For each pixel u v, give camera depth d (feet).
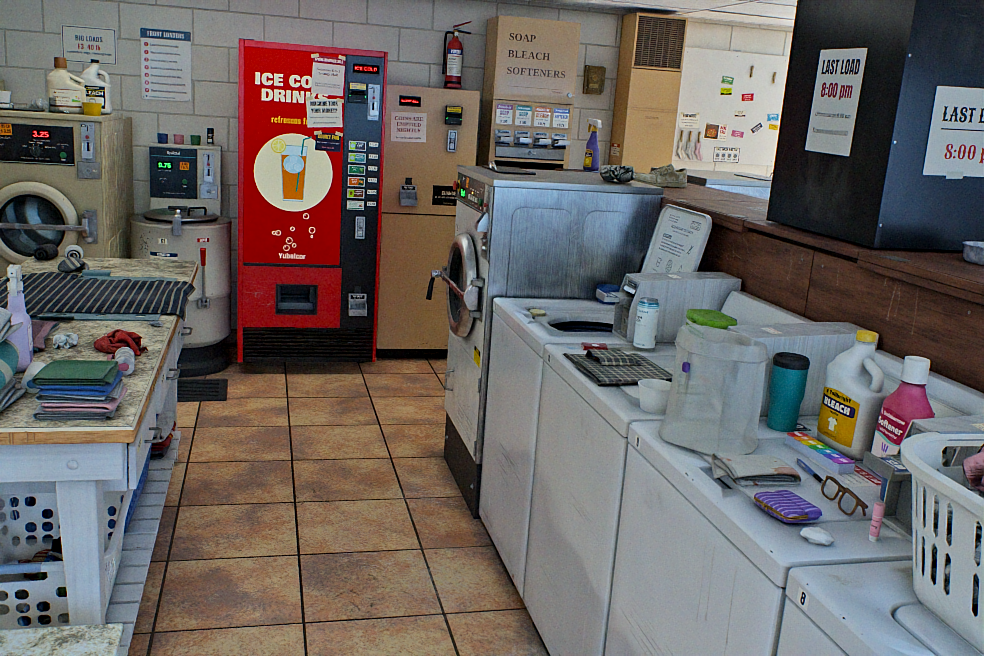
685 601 6.084
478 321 11.694
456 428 12.949
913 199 7.771
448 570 10.674
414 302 18.867
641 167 19.706
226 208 18.739
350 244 17.207
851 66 8.110
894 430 6.084
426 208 18.426
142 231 16.378
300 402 16.082
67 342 8.339
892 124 7.576
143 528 9.764
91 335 8.720
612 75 19.898
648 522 6.677
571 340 9.374
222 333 17.325
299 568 10.494
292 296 17.931
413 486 12.925
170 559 10.476
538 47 18.365
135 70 17.712
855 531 5.375
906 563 5.019
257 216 16.702
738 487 5.930
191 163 17.815
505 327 10.665
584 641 7.973
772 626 5.062
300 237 16.974
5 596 8.294
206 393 16.109
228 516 11.625
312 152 16.645
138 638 8.951
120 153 16.497
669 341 9.570
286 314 17.245
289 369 17.943
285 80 16.232
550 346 9.083
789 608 4.889
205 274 16.711
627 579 7.048
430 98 17.904
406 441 14.605
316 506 12.084
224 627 9.245
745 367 6.743
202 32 17.818
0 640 6.059
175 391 12.841
